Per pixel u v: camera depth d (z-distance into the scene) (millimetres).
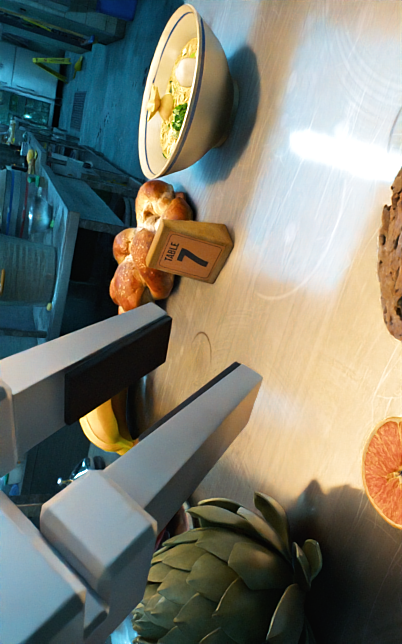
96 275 3437
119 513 78
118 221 2122
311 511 371
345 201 371
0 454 101
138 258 627
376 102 353
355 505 331
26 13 5357
